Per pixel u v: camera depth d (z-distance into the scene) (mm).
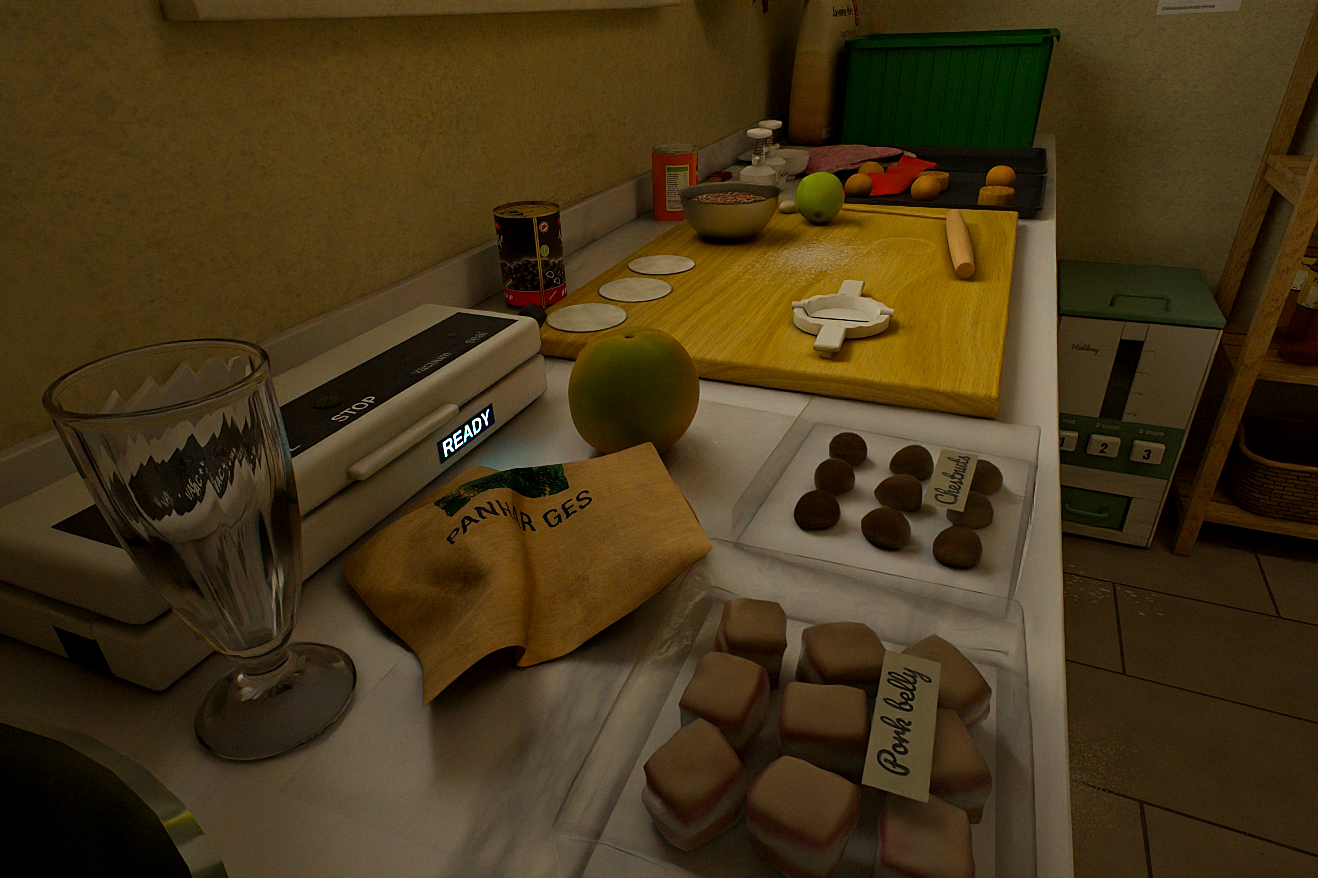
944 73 1669
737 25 1631
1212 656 1606
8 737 110
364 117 755
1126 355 1910
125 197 568
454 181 889
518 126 984
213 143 621
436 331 638
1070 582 1811
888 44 1673
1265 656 1604
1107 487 1867
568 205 1126
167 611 402
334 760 369
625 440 562
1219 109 1793
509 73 951
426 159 842
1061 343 1761
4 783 110
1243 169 1824
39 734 109
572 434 643
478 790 352
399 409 524
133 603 378
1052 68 1875
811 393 694
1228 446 1741
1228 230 1886
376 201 786
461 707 394
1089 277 1889
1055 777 351
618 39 1182
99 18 537
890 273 923
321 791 355
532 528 489
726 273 943
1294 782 1356
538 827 336
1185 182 1875
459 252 917
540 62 1006
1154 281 1846
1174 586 1792
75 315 551
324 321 725
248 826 342
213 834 339
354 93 740
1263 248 1876
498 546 431
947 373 673
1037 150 1622
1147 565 1859
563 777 357
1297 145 1771
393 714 392
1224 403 1717
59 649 422
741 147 1725
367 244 784
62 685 418
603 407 553
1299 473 1762
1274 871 1225
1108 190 1940
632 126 1270
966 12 1891
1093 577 1825
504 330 638
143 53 565
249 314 674
